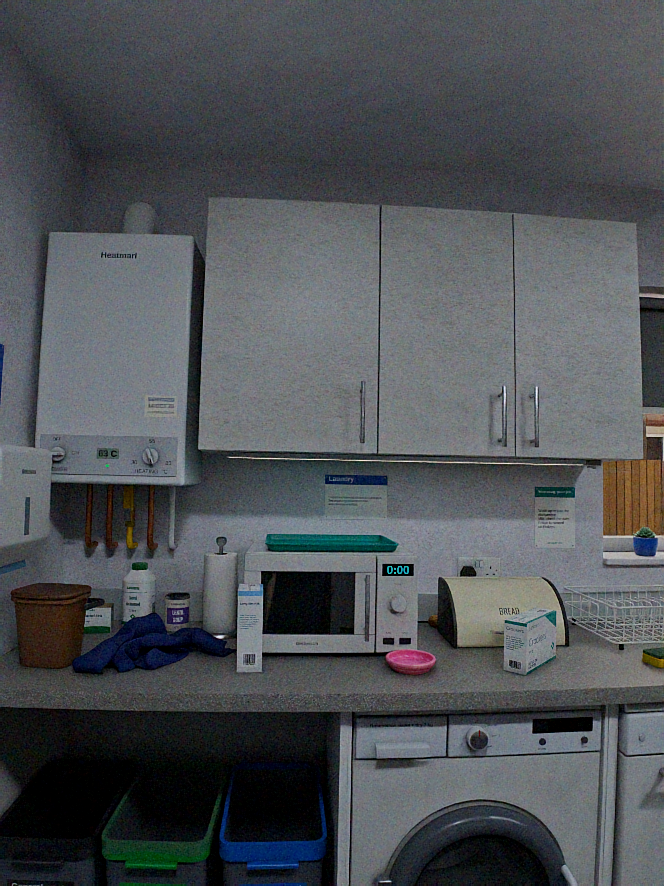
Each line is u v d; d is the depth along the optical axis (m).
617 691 1.248
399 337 1.574
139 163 1.891
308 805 1.630
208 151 1.865
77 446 1.523
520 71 1.448
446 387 1.574
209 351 1.536
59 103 1.602
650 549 1.951
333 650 1.451
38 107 1.504
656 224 2.007
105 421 1.537
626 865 1.242
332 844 1.376
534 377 1.593
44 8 1.246
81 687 1.192
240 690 1.212
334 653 1.492
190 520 1.829
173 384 1.555
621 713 1.285
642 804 1.254
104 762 1.603
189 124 1.715
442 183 1.959
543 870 1.225
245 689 1.219
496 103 1.585
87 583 1.795
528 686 1.259
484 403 1.579
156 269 1.572
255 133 1.762
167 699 1.181
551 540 1.903
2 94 1.312
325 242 1.577
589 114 1.611
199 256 1.683
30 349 1.538
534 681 1.291
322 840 1.275
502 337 1.594
